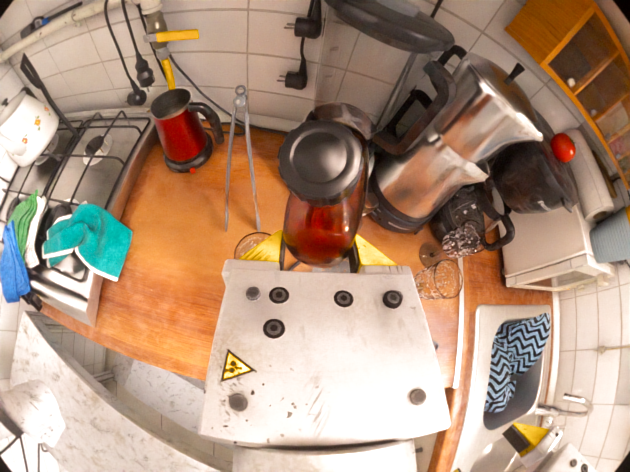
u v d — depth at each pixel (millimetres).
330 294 96
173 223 431
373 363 74
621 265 303
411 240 519
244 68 397
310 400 64
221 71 402
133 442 295
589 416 237
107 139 407
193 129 393
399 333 84
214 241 437
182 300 390
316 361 74
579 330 427
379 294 97
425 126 248
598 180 252
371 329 85
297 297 93
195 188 464
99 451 250
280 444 52
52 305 290
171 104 380
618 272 312
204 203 457
